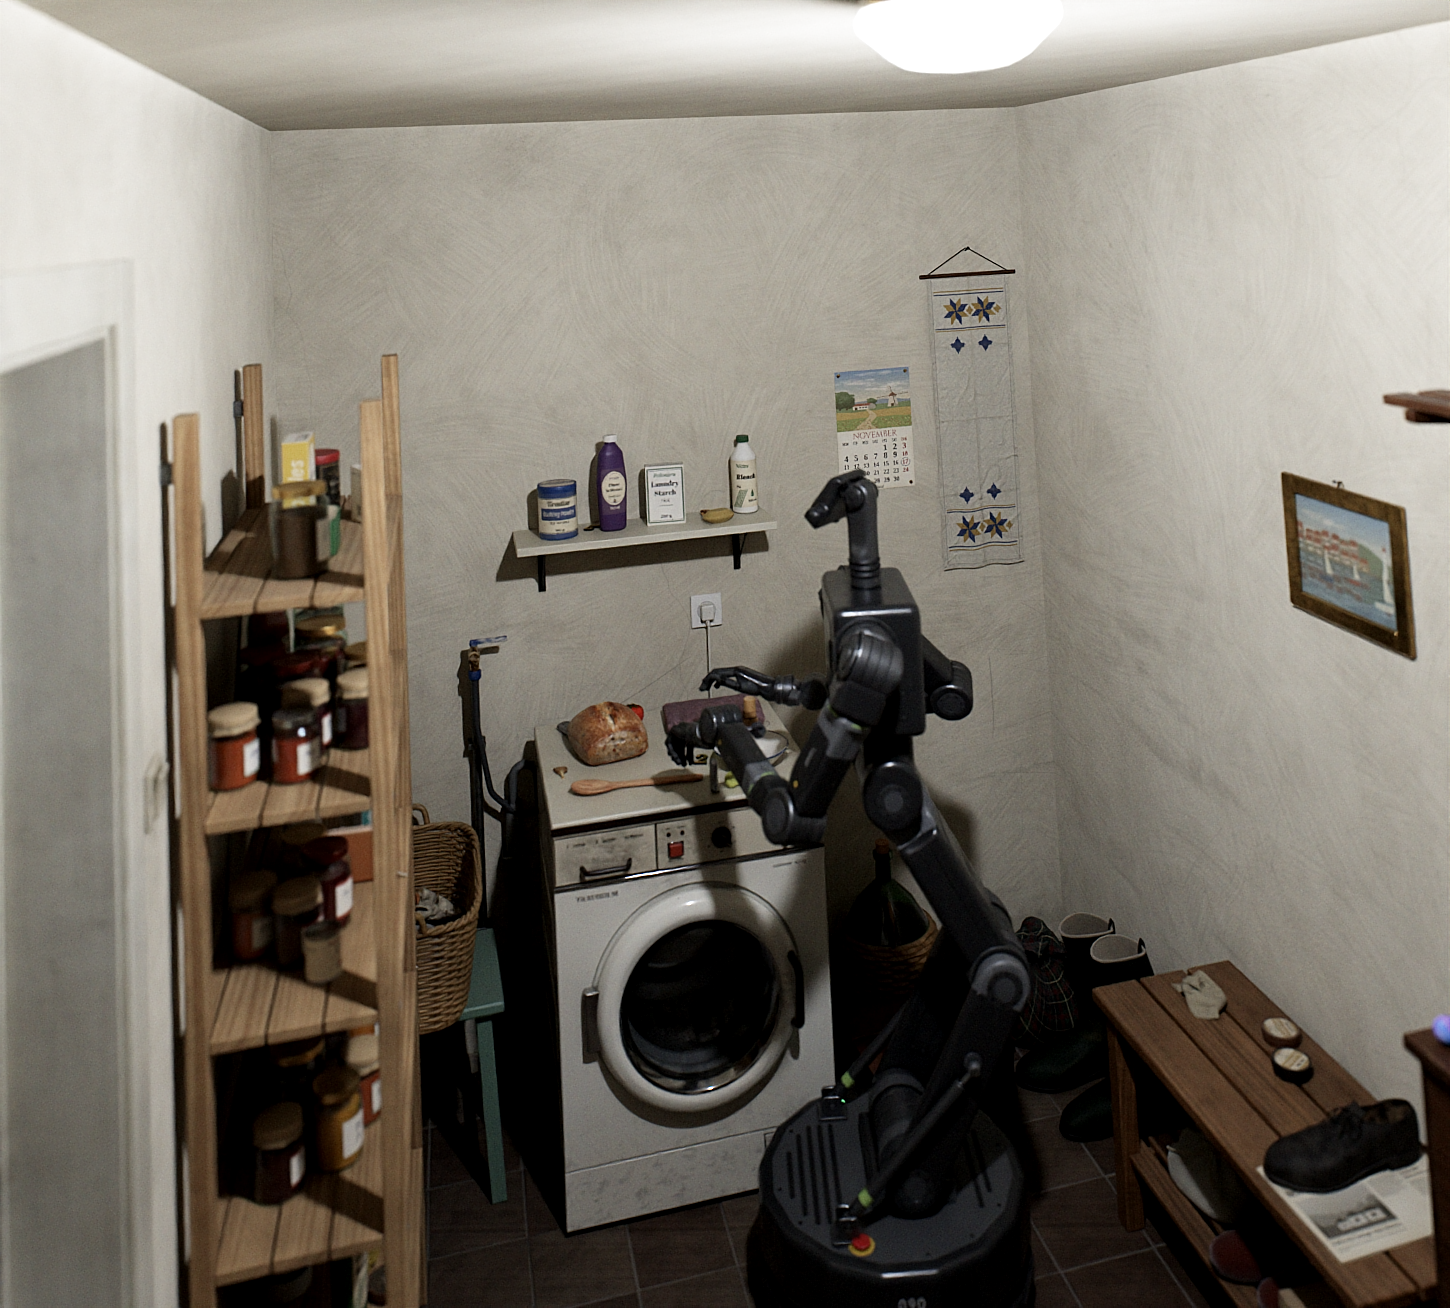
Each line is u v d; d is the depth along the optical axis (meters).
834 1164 2.578
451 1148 3.034
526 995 3.291
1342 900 2.513
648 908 2.811
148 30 1.598
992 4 1.433
